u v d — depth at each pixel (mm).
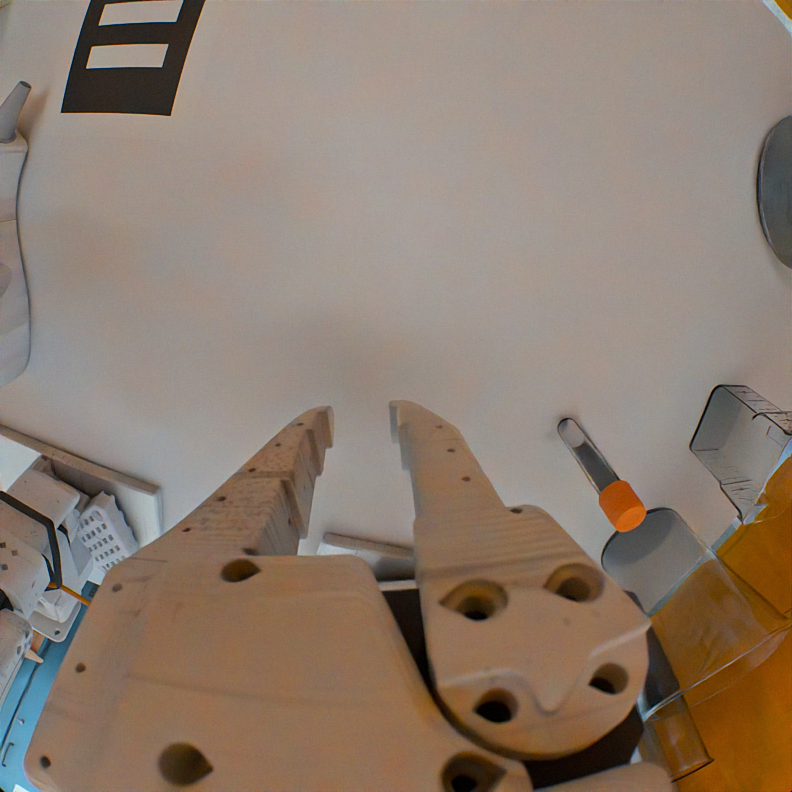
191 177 144
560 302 181
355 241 164
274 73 126
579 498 246
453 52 126
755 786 134
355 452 217
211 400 197
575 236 166
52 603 170
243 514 62
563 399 208
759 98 122
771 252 167
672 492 254
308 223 159
